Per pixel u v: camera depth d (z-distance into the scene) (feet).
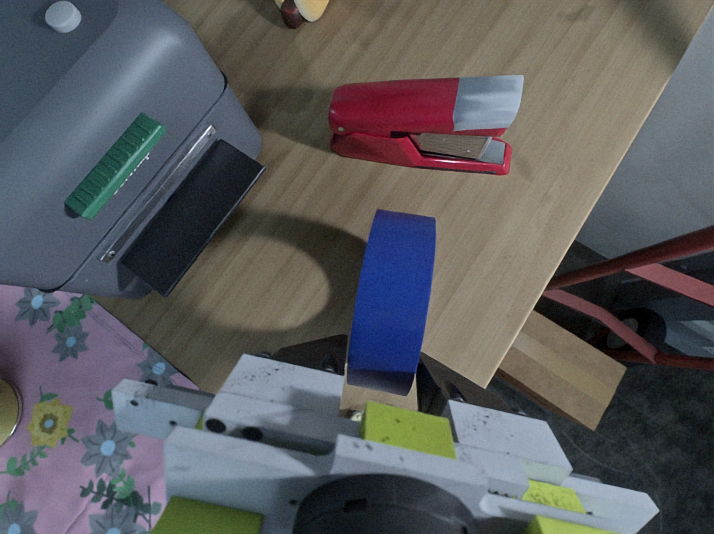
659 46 0.987
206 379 0.885
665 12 1.010
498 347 0.845
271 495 0.310
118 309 0.945
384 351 0.520
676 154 2.022
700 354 3.350
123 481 0.844
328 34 1.089
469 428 0.385
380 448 0.294
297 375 0.400
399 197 0.951
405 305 0.504
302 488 0.302
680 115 1.820
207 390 0.878
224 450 0.296
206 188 0.769
